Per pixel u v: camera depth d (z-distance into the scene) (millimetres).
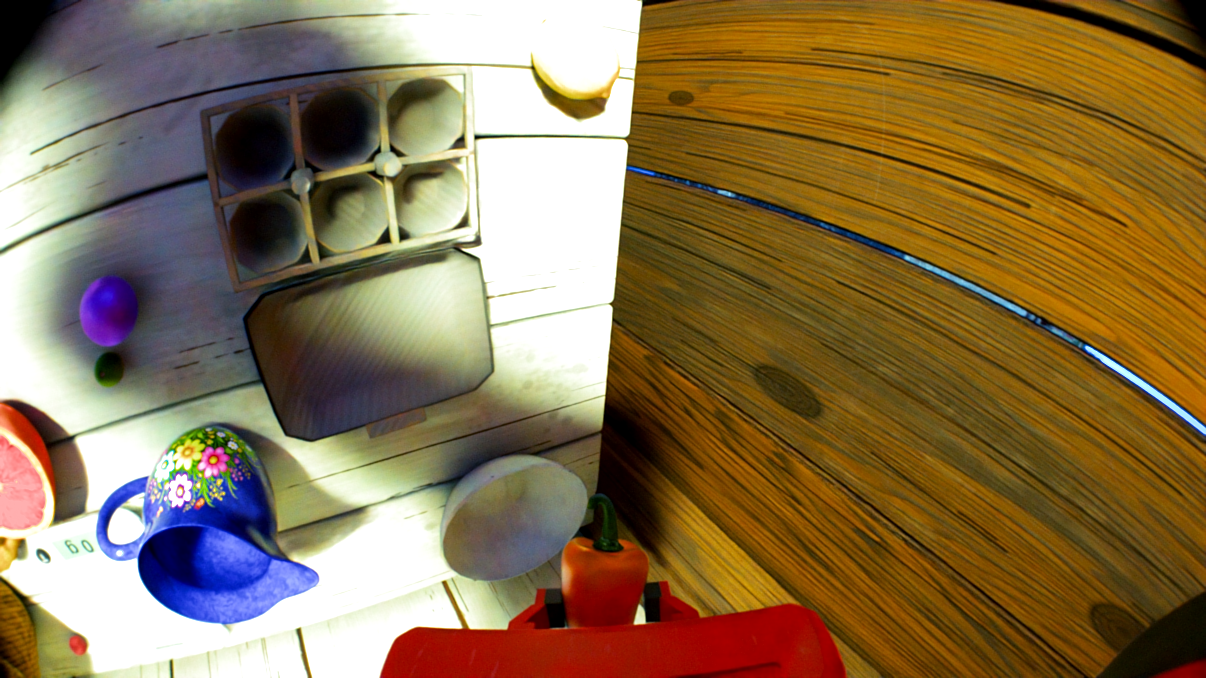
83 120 116
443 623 457
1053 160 174
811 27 276
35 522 137
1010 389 235
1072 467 201
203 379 242
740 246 406
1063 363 200
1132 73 106
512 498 468
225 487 207
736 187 391
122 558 160
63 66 87
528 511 475
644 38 423
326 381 295
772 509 448
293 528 341
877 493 341
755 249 393
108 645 218
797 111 316
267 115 189
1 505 109
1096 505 186
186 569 212
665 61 411
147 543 172
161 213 181
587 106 315
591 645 184
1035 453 224
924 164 248
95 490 203
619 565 221
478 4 232
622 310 589
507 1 241
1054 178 177
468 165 258
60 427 170
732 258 418
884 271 298
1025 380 225
